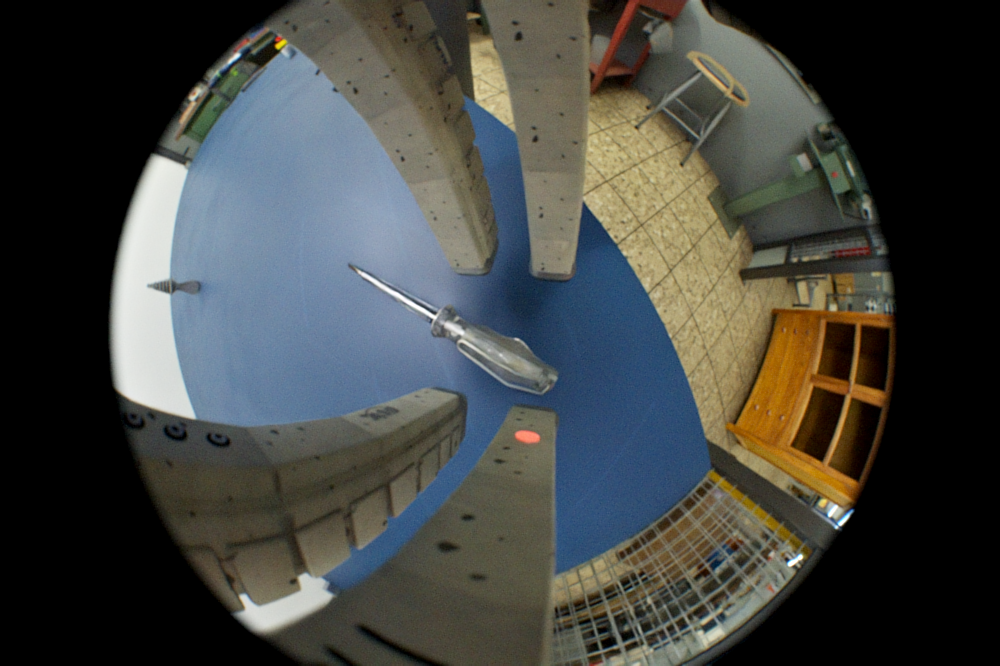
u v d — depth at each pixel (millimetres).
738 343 875
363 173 115
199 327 115
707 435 914
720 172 737
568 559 145
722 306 854
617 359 129
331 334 123
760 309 866
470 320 125
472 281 123
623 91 739
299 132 105
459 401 69
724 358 877
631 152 783
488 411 129
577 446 133
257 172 106
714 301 850
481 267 77
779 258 565
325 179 114
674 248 825
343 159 113
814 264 284
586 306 126
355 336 124
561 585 1008
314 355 124
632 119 762
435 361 126
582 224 122
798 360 533
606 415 131
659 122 761
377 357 125
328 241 118
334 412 127
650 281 835
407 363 126
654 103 670
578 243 123
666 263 830
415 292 123
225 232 109
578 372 128
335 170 113
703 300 848
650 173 794
